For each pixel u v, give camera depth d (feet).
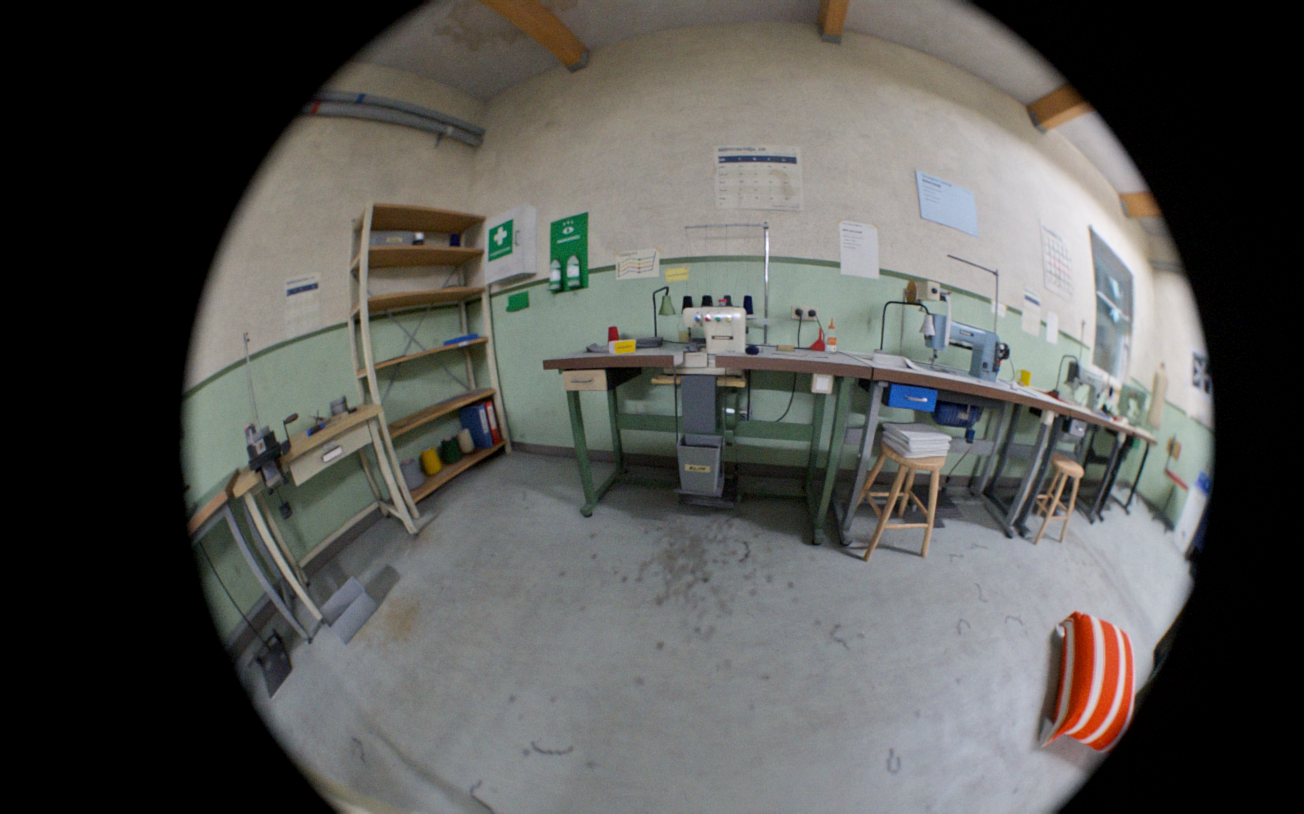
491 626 2.433
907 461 2.995
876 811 0.686
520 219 4.108
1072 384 2.329
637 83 2.916
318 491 2.225
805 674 2.136
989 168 2.099
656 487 5.382
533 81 2.772
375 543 3.063
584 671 2.174
